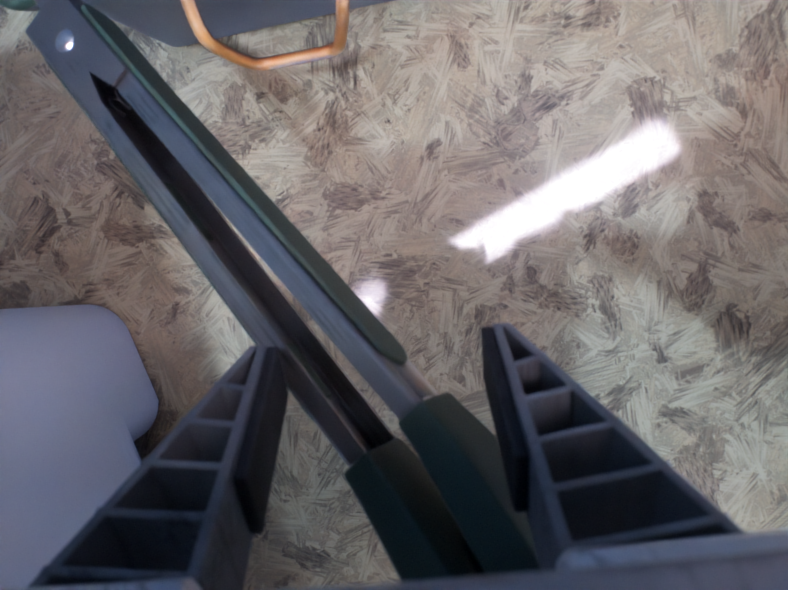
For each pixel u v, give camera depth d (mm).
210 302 331
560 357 319
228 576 81
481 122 310
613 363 317
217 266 124
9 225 336
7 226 336
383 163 316
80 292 337
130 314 336
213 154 129
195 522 79
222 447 97
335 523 338
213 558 76
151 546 83
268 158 321
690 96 301
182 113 136
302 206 322
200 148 129
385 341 117
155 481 90
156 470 89
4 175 333
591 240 312
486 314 320
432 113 312
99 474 262
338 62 313
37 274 338
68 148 329
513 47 305
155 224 329
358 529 338
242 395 101
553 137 308
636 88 302
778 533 65
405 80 311
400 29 309
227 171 127
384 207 318
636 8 298
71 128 328
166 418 340
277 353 113
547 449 86
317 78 314
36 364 250
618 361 317
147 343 336
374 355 112
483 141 311
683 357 314
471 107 310
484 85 308
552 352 319
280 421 110
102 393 287
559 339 318
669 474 77
